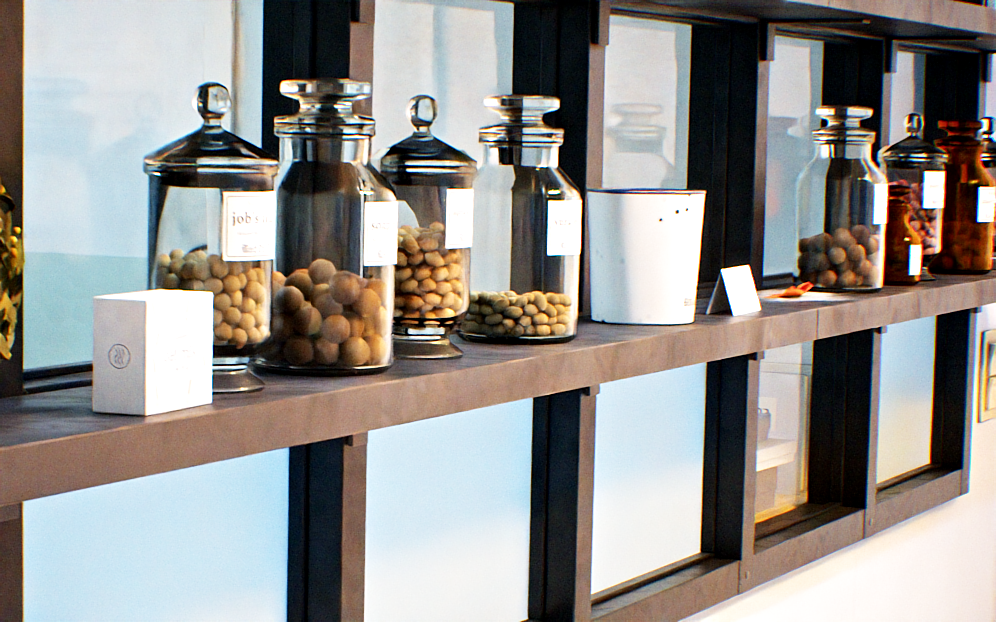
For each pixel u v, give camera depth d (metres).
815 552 2.608
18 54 1.343
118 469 1.228
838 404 2.749
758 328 2.025
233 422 1.320
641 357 1.810
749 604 2.494
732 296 2.059
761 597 2.525
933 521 3.067
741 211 2.371
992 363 3.220
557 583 2.063
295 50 1.675
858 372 2.739
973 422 3.200
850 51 2.704
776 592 2.564
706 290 2.326
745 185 2.366
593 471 2.072
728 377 2.393
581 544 2.061
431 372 1.529
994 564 3.349
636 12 2.154
